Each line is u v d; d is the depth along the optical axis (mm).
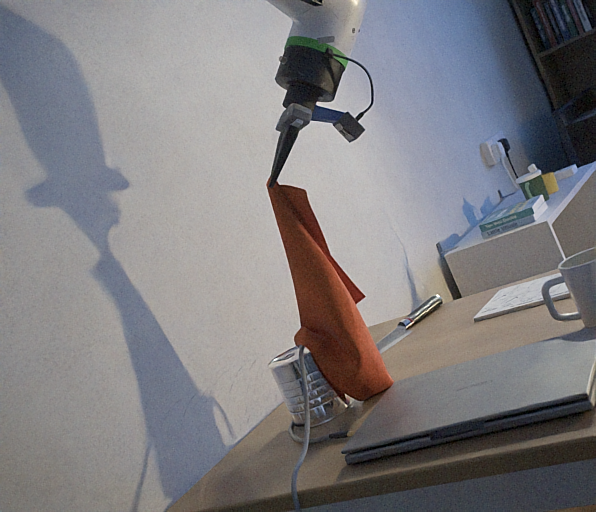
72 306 1206
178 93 1571
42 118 1274
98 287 1257
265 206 1688
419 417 1048
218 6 1782
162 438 1266
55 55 1339
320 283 1279
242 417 1429
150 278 1353
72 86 1348
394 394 1184
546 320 1294
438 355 1364
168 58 1580
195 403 1347
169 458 1265
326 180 1925
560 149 3714
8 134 1211
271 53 1903
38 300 1161
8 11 1288
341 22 1276
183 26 1653
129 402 1236
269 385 1516
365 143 2151
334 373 1264
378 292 1958
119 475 1180
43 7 1352
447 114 2705
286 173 1793
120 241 1325
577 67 3965
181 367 1347
